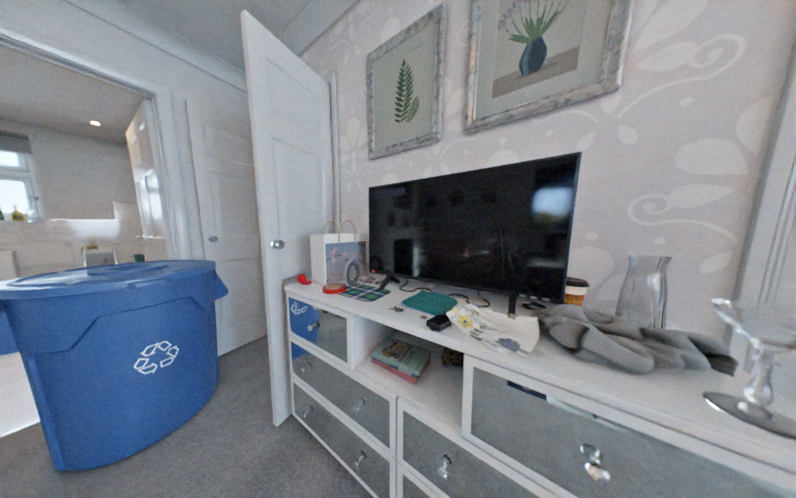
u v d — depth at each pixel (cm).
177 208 149.5
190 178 155.1
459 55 83.7
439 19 84.7
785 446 27.4
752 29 48.9
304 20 128.2
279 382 108.4
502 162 78.3
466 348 48.4
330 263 94.9
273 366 104.8
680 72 54.6
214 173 159.2
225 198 165.3
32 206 276.4
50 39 110.2
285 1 119.2
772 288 50.0
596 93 61.6
